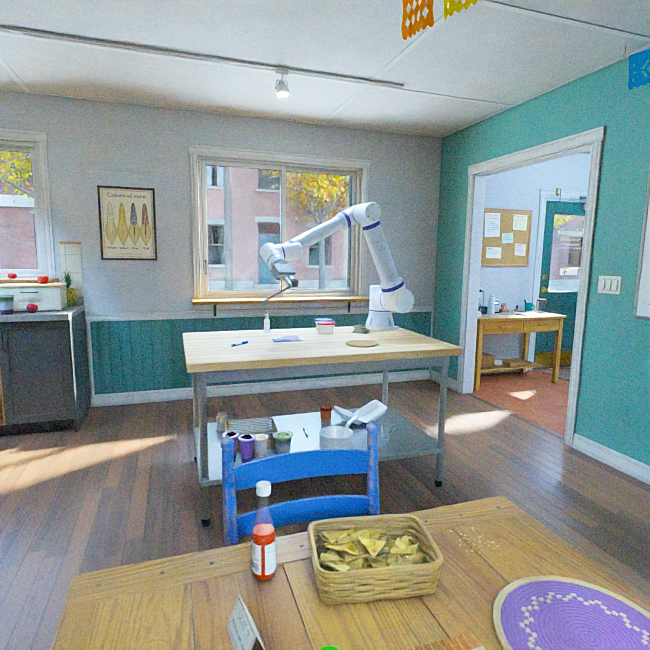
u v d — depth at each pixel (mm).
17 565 2004
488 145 4124
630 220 2875
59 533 2237
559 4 2275
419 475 2882
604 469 2998
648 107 2744
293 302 4352
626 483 2814
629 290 2897
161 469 2917
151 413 3941
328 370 2405
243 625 716
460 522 1066
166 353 4230
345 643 728
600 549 2168
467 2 1712
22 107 3624
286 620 772
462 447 3318
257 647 718
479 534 1020
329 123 4360
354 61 2970
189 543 2173
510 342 5488
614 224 2980
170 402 4241
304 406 4178
